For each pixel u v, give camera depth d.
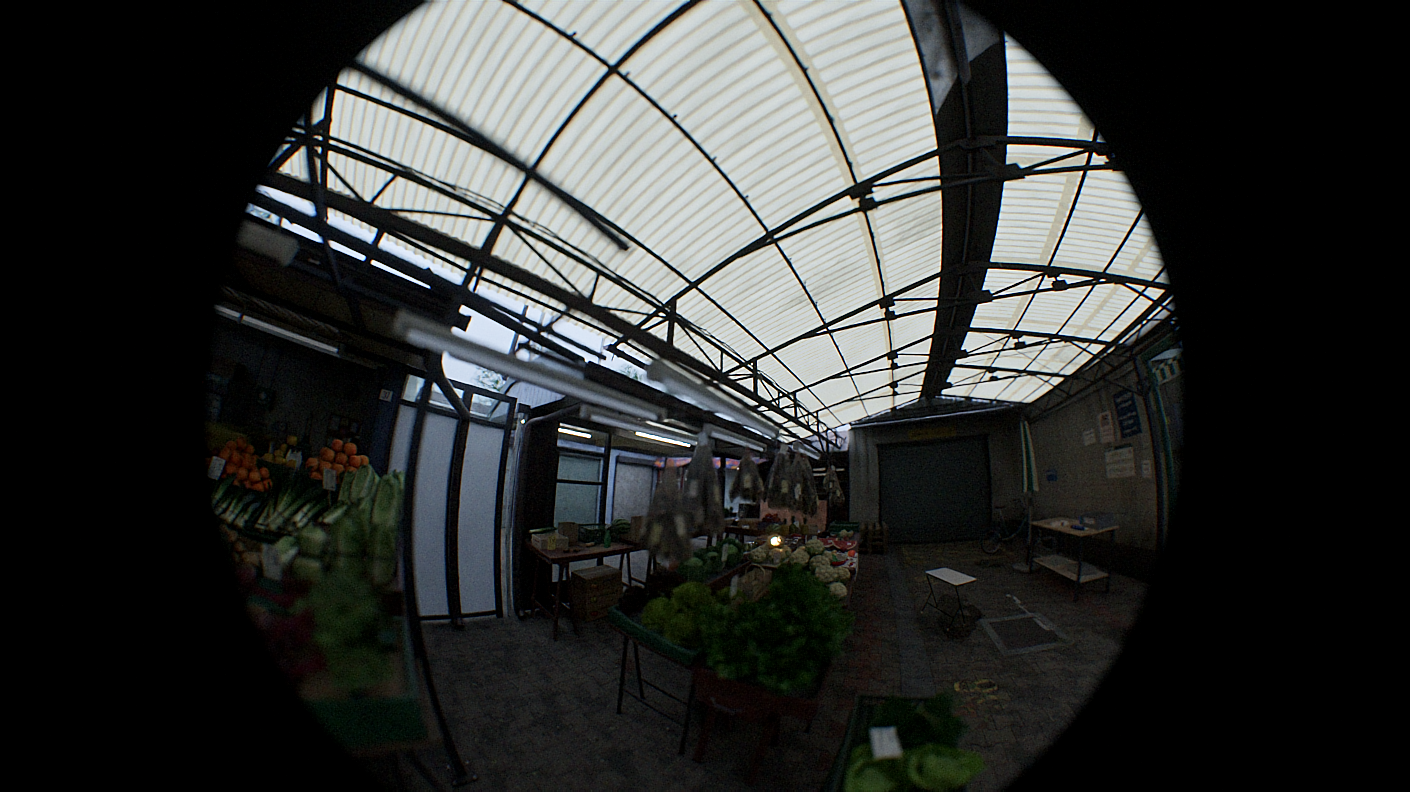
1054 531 1.384
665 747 0.816
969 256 1.435
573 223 1.270
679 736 0.913
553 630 1.804
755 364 2.789
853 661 1.515
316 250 0.413
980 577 2.272
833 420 5.564
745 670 0.798
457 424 1.928
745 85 0.670
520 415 2.459
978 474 4.352
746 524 4.083
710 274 1.705
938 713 0.369
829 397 4.245
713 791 0.515
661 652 1.026
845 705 1.029
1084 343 1.176
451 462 1.834
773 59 0.531
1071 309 1.038
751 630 0.917
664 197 1.227
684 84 0.661
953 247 1.413
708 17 0.362
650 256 1.599
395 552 0.639
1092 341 1.015
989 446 4.270
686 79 0.635
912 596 2.446
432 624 1.300
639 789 0.505
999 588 1.772
